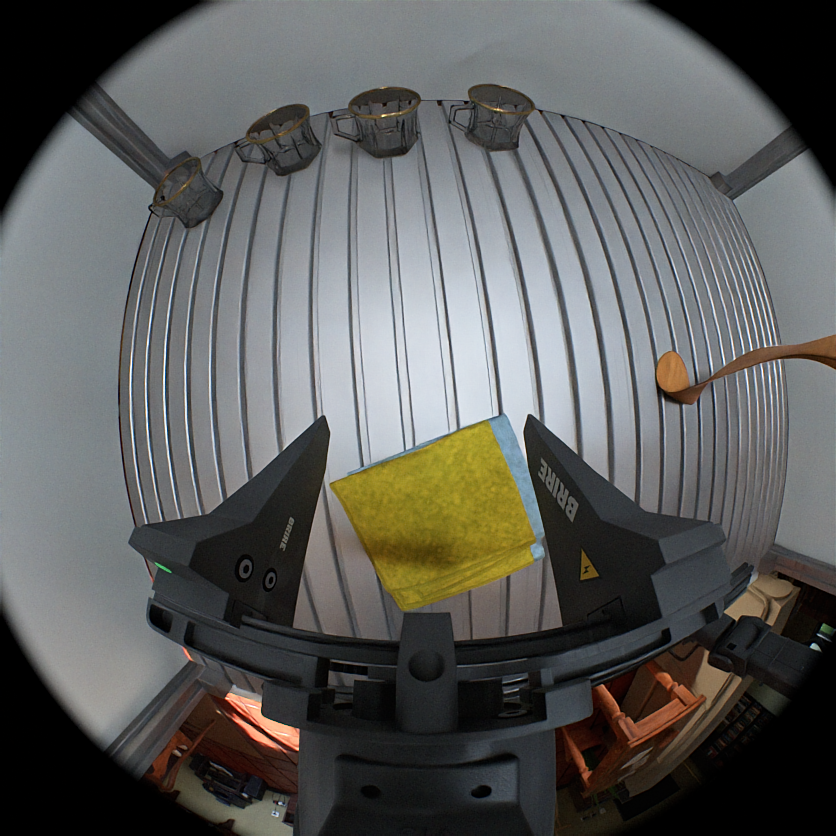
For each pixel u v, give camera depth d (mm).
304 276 268
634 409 281
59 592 89
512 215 272
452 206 271
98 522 195
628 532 56
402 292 269
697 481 278
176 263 267
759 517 274
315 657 51
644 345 272
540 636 55
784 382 278
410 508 252
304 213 269
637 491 277
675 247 275
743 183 209
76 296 163
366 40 146
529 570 268
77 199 103
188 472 265
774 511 275
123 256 236
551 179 285
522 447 269
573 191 273
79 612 106
